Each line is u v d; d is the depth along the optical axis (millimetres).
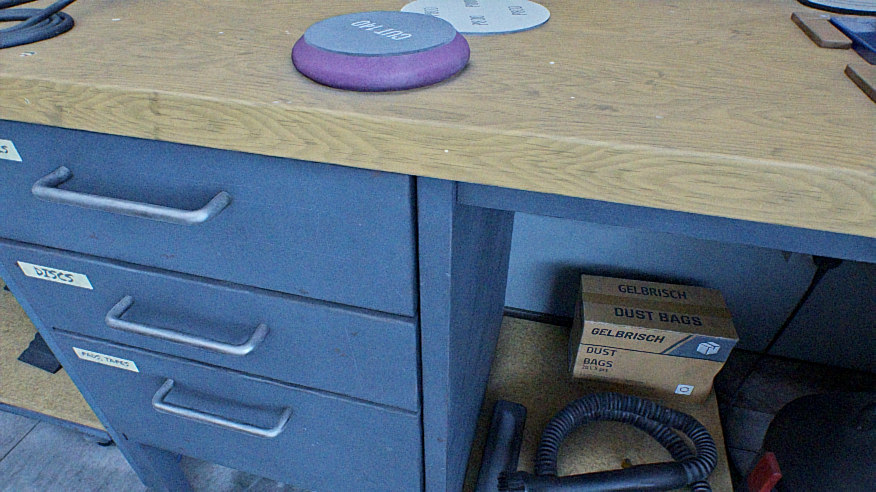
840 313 1000
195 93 355
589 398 941
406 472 625
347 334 494
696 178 296
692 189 300
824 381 1095
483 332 782
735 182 291
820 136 303
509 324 1172
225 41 448
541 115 326
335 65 350
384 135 332
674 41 448
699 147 292
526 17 498
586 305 950
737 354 1112
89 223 495
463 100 345
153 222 470
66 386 994
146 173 435
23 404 969
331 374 541
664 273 1049
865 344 1027
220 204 414
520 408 963
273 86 365
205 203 438
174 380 638
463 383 633
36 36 443
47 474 1080
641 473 807
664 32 469
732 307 1056
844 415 761
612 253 1053
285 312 499
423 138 326
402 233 401
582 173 312
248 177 408
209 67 396
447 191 375
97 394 720
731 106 337
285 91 358
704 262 1010
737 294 1034
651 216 356
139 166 432
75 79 376
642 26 485
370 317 472
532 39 452
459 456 729
